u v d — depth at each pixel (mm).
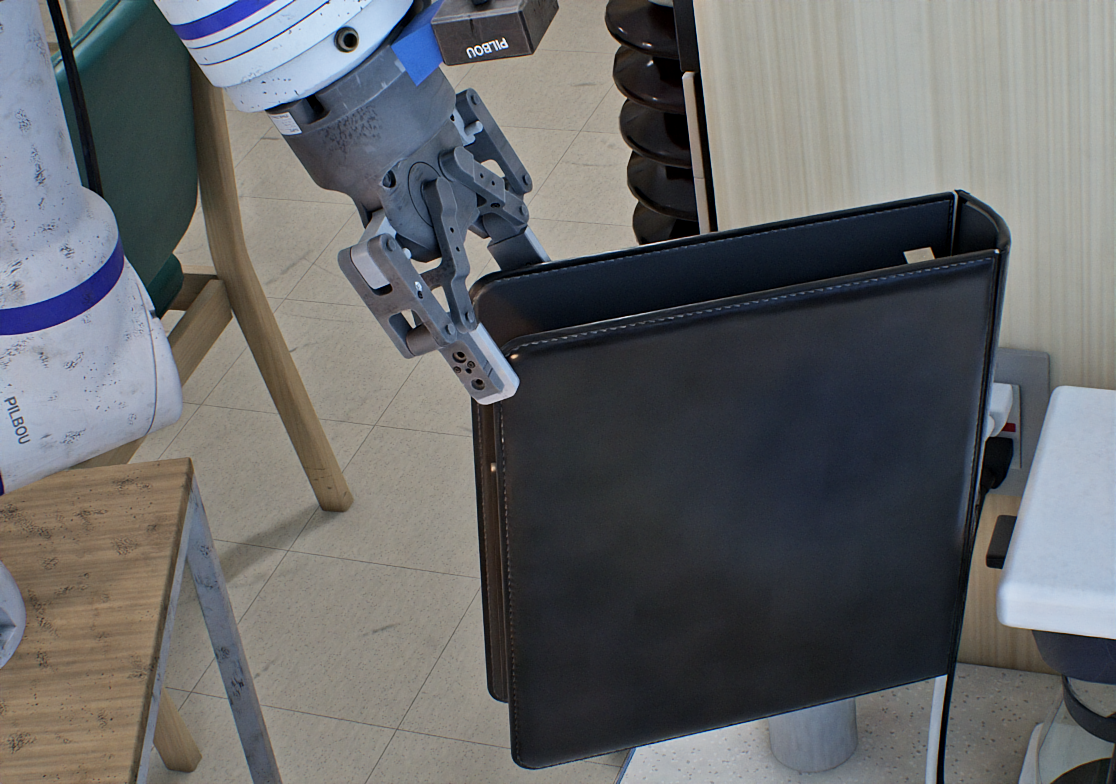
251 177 4168
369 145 982
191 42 965
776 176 1428
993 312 1102
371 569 3178
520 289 1078
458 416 3456
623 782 1551
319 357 3640
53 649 1898
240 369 3641
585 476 1088
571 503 1096
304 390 3216
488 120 1078
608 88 4274
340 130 978
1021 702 1562
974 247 1127
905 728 1557
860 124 1384
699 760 1559
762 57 1381
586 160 4056
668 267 1095
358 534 3247
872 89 1367
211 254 3088
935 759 1464
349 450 3419
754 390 1084
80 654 1888
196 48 967
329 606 3122
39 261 1747
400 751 2865
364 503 3306
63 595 1958
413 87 984
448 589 3120
